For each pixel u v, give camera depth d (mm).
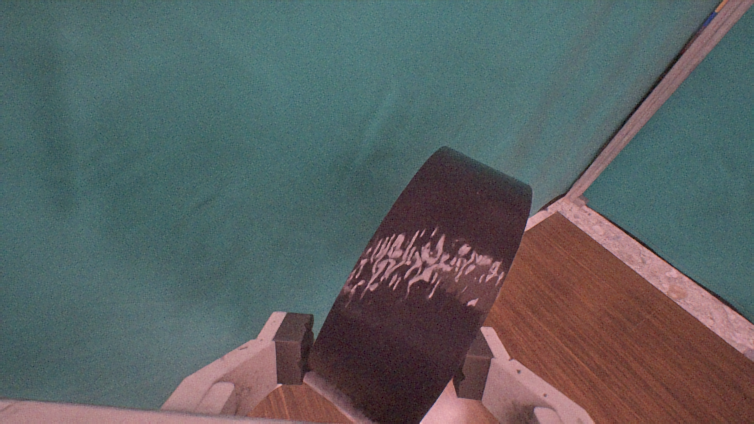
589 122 401
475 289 75
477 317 73
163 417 55
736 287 467
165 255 166
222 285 216
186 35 106
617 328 453
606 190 571
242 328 277
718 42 376
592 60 284
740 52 363
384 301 78
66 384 195
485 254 79
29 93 93
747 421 379
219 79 122
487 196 91
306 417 378
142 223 145
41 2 82
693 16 332
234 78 124
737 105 385
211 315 233
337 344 83
